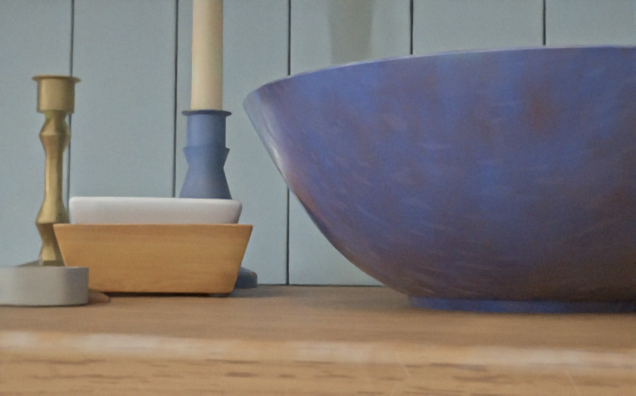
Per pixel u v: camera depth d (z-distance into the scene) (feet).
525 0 2.260
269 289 2.083
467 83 1.039
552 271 1.144
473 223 1.118
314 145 1.199
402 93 1.075
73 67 2.627
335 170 1.193
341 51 2.392
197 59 2.216
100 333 0.856
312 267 2.375
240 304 1.391
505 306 1.225
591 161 1.050
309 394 0.776
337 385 0.770
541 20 2.246
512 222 1.102
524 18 2.258
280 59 2.440
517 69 1.017
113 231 1.589
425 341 0.778
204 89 2.205
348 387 0.767
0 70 2.698
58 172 2.335
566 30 2.226
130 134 2.557
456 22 2.307
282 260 2.400
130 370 0.827
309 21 2.424
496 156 1.064
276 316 1.105
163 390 0.816
